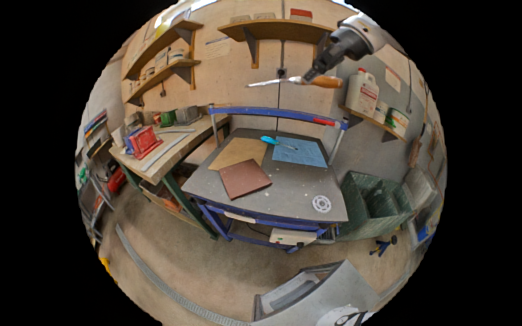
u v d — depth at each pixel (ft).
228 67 1.865
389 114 1.420
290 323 0.315
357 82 1.110
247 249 2.642
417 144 1.055
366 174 2.753
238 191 1.161
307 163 1.625
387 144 1.914
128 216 2.397
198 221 1.976
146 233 2.261
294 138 2.267
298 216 0.994
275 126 2.643
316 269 1.389
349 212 2.347
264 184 1.238
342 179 3.128
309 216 0.987
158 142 1.397
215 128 1.654
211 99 2.449
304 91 1.963
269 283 1.874
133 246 1.573
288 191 1.230
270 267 2.244
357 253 2.097
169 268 1.675
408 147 1.506
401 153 1.782
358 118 1.637
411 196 1.480
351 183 2.571
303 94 2.012
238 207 1.067
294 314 0.433
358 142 2.267
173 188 1.319
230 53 1.618
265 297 1.313
